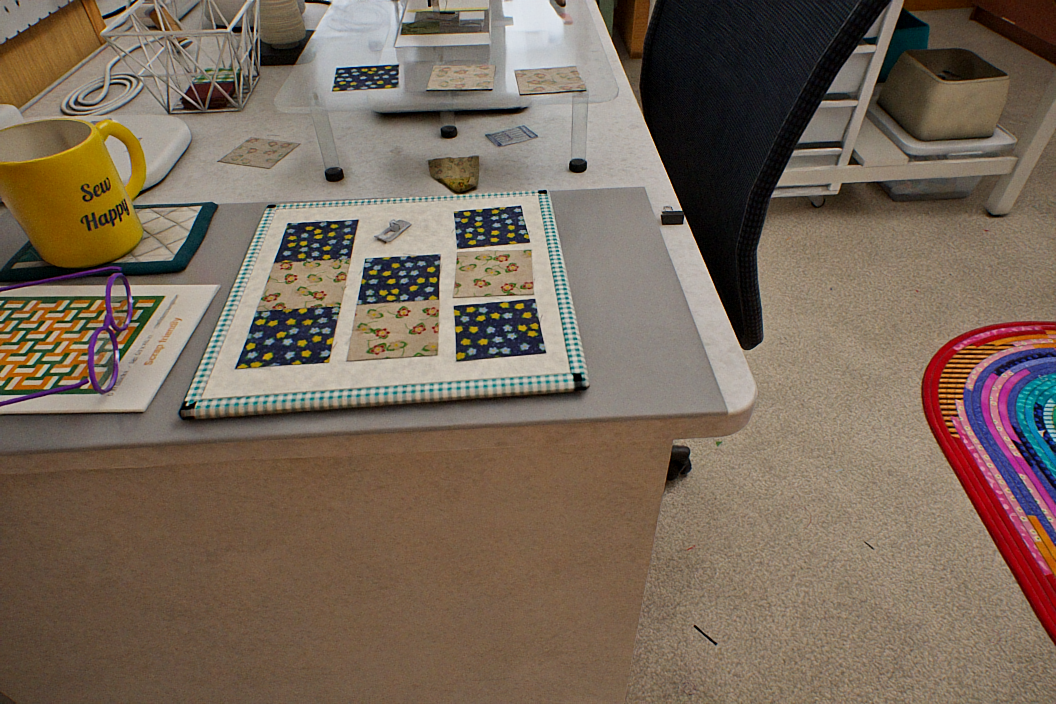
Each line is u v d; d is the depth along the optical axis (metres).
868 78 1.765
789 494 1.273
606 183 0.675
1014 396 1.443
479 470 0.514
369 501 0.534
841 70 1.767
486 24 0.783
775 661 1.045
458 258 0.555
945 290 1.733
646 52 0.963
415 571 0.608
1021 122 2.452
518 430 0.439
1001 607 1.107
